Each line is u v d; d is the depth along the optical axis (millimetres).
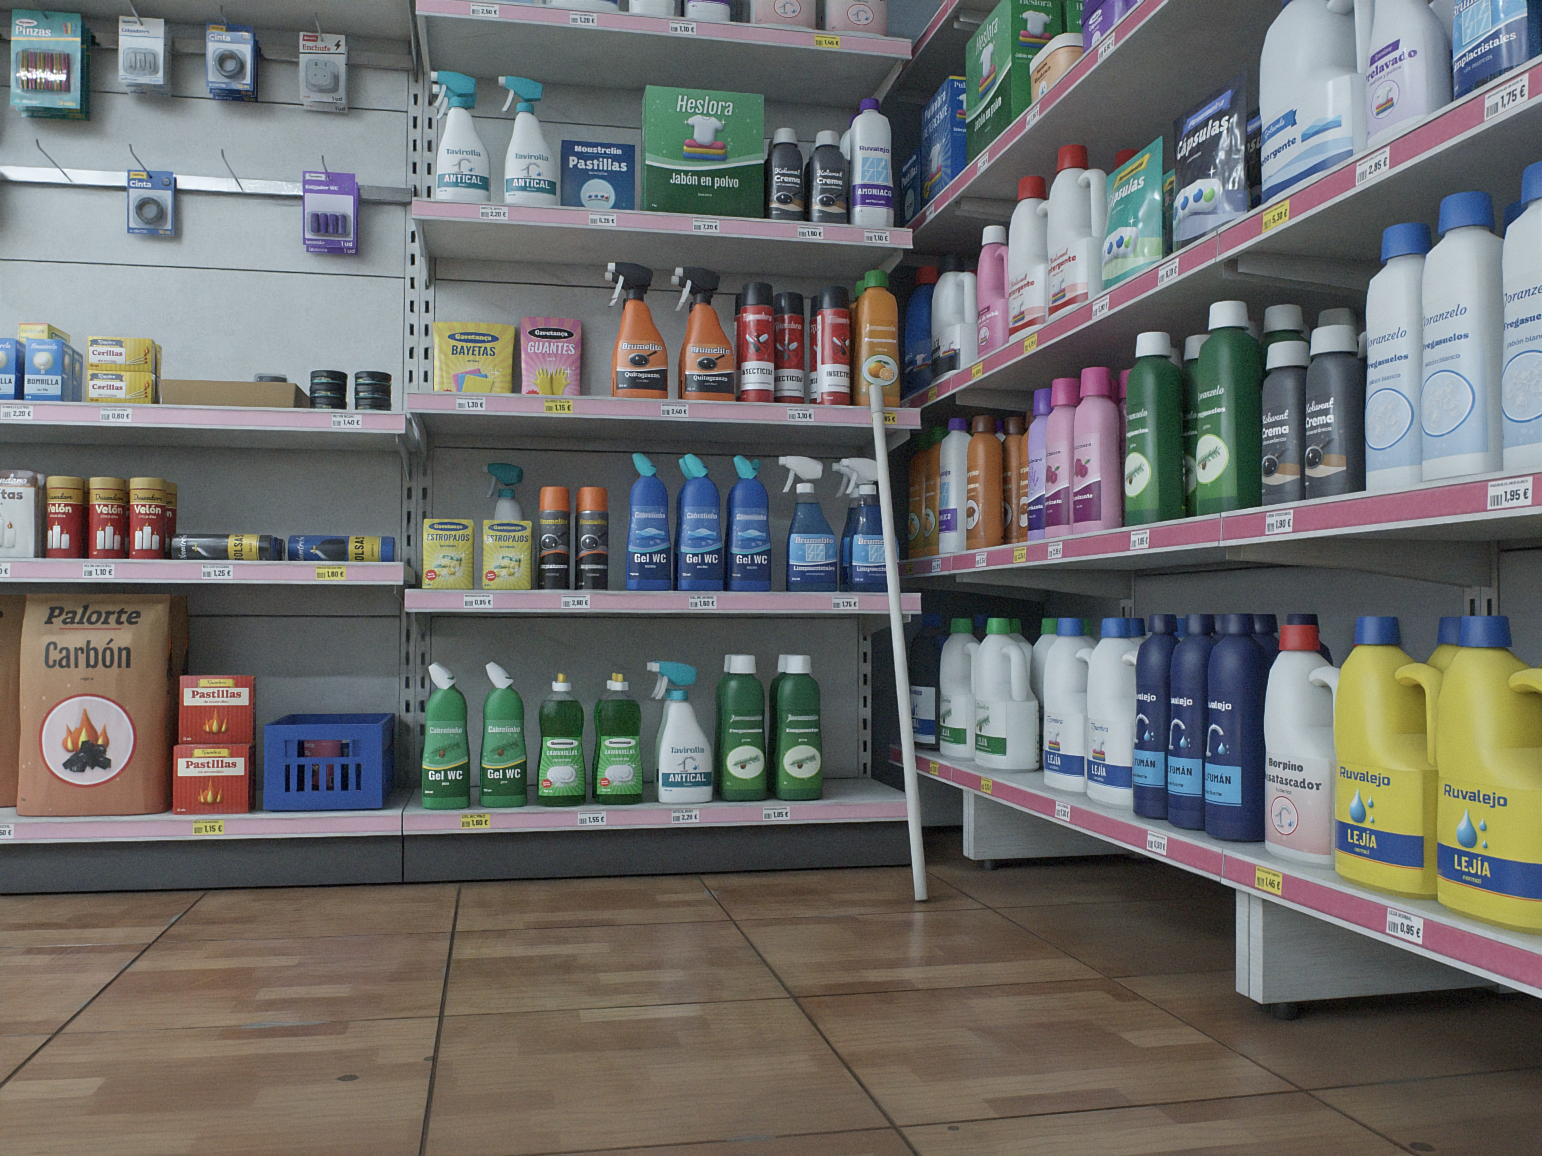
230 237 2690
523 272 2811
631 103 2868
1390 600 1879
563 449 2819
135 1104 1301
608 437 2816
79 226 2630
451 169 2511
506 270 2803
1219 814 1675
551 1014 1623
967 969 1840
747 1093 1352
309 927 2072
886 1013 1632
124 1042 1493
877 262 2811
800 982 1773
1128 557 2145
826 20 2700
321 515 2712
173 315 2663
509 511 2696
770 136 2931
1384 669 1378
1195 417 1880
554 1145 1213
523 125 2549
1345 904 1377
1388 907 1311
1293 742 1518
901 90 3034
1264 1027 1567
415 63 2753
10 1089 1335
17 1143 1196
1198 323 2022
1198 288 1809
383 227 2753
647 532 2513
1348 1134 1233
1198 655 1765
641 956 1909
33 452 2601
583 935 2035
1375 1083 1373
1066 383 2162
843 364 2597
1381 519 1326
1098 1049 1491
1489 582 1682
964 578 2589
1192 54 1942
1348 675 1410
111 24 2652
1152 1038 1529
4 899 2247
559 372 2759
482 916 2162
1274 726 1555
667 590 2529
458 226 2554
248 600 2678
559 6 2534
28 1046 1472
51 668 2295
